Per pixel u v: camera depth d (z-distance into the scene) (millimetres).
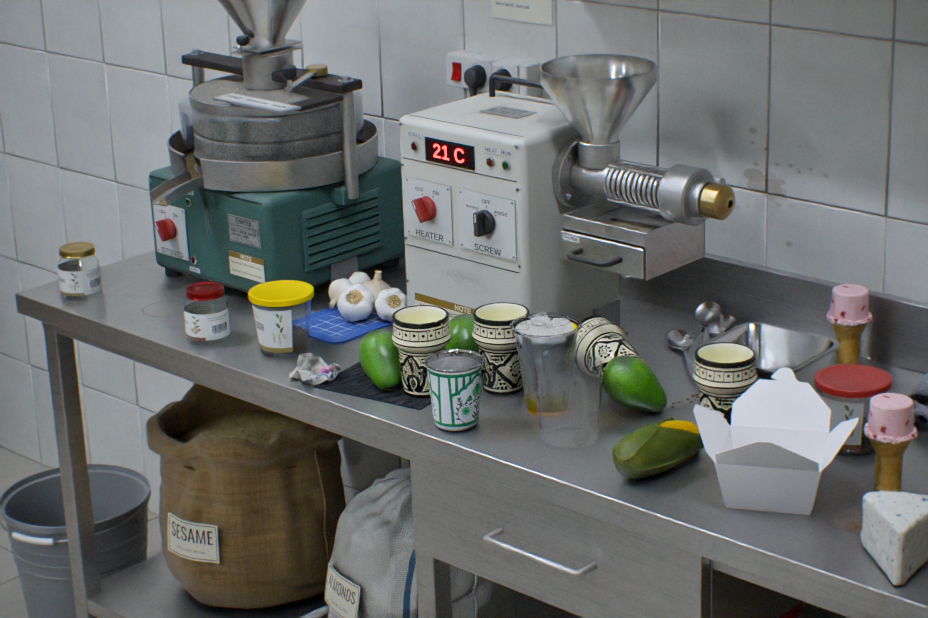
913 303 2681
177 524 3259
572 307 2806
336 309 3034
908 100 2618
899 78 2619
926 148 2619
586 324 2706
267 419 3435
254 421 3426
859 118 2680
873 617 2172
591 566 2424
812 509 2296
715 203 2552
